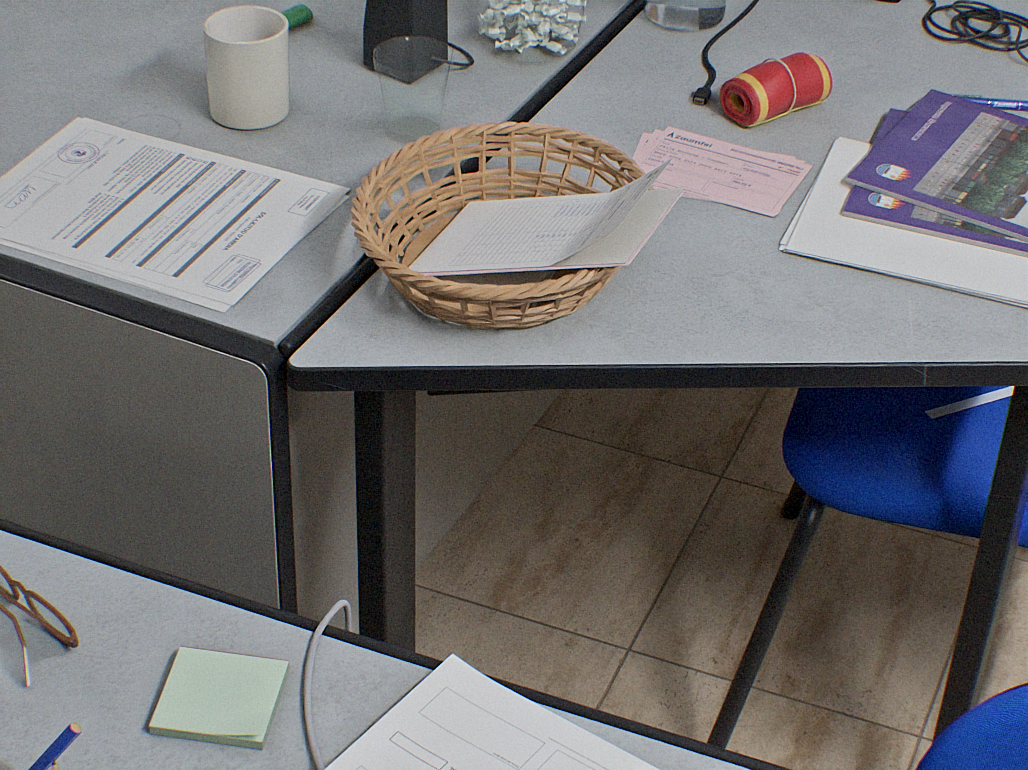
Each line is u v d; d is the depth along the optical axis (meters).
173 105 1.977
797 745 2.339
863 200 1.861
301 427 1.877
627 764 1.307
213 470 1.748
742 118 1.976
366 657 1.386
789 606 2.526
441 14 2.016
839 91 2.048
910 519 2.024
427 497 2.221
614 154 1.810
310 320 1.699
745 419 2.824
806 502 2.084
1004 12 2.205
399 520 1.822
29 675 1.359
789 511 2.647
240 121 1.933
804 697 2.401
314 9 2.151
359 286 1.757
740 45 2.119
